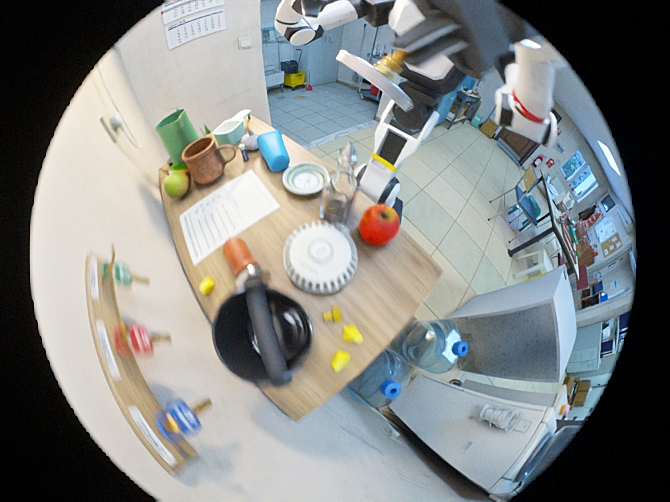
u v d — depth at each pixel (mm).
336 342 256
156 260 203
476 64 59
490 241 1449
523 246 1215
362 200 360
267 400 216
